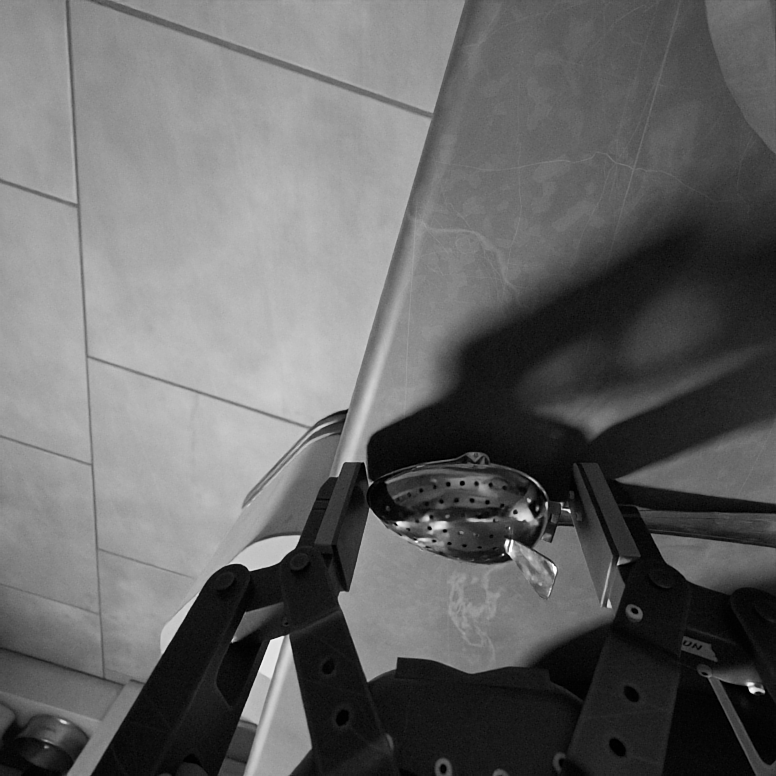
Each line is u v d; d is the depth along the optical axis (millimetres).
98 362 773
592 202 107
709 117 96
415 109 542
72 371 790
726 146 98
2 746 1342
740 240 106
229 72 548
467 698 76
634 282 114
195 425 811
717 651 86
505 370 130
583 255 112
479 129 103
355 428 147
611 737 64
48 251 690
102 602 1103
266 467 836
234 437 812
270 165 592
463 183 108
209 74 552
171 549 979
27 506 973
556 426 136
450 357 130
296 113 560
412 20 503
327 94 546
